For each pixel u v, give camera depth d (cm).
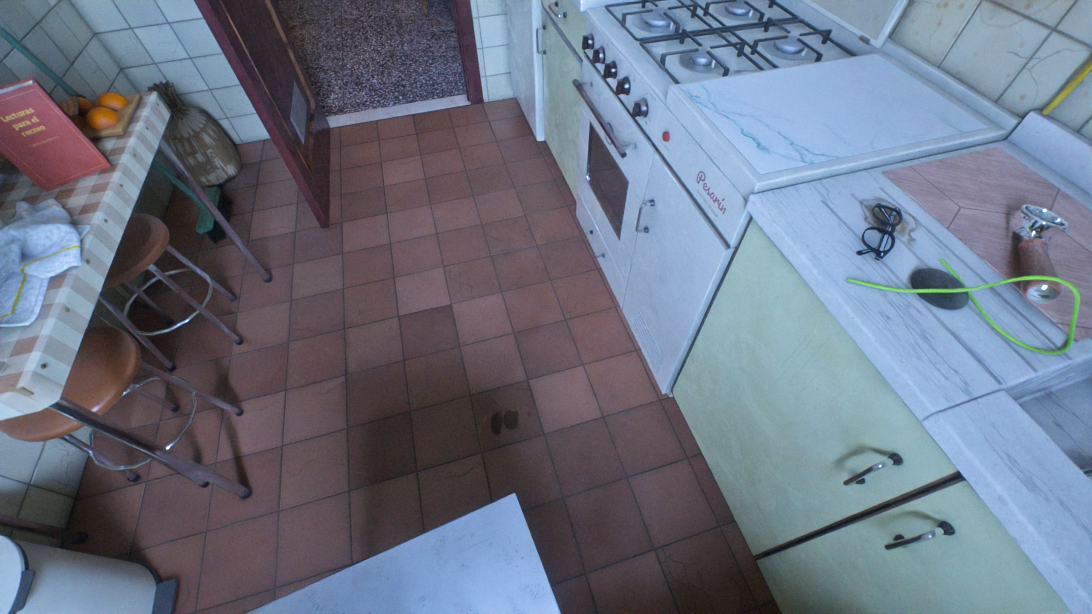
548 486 132.3
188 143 196.8
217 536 124.5
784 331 80.1
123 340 109.2
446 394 150.2
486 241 192.9
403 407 147.5
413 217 202.2
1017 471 48.6
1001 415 52.5
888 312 61.6
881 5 101.8
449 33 316.7
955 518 55.9
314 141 206.3
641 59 110.3
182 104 215.8
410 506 129.2
